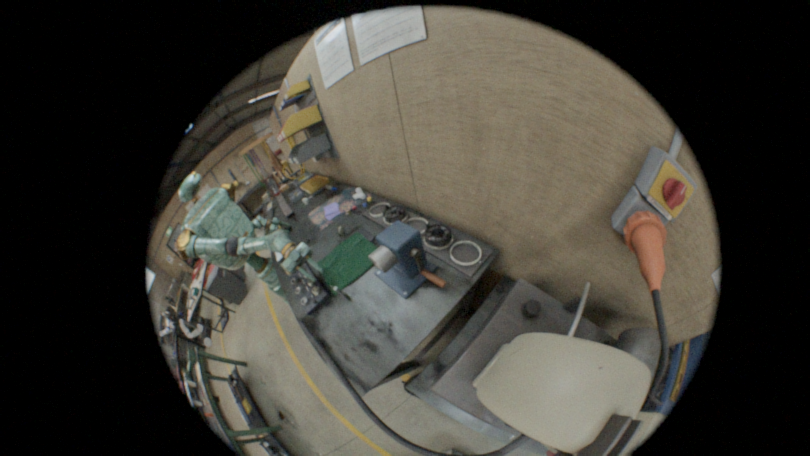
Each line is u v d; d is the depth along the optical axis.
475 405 0.300
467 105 0.256
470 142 0.350
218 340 1.089
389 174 0.684
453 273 0.566
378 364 0.413
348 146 0.671
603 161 0.170
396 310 0.507
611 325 0.411
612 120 0.087
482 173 0.413
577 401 0.083
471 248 0.603
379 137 0.510
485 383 0.197
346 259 0.622
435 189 0.591
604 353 0.104
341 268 0.606
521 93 0.165
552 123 0.186
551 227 0.394
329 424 0.773
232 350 1.057
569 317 0.396
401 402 0.959
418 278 0.549
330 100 0.404
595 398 0.073
